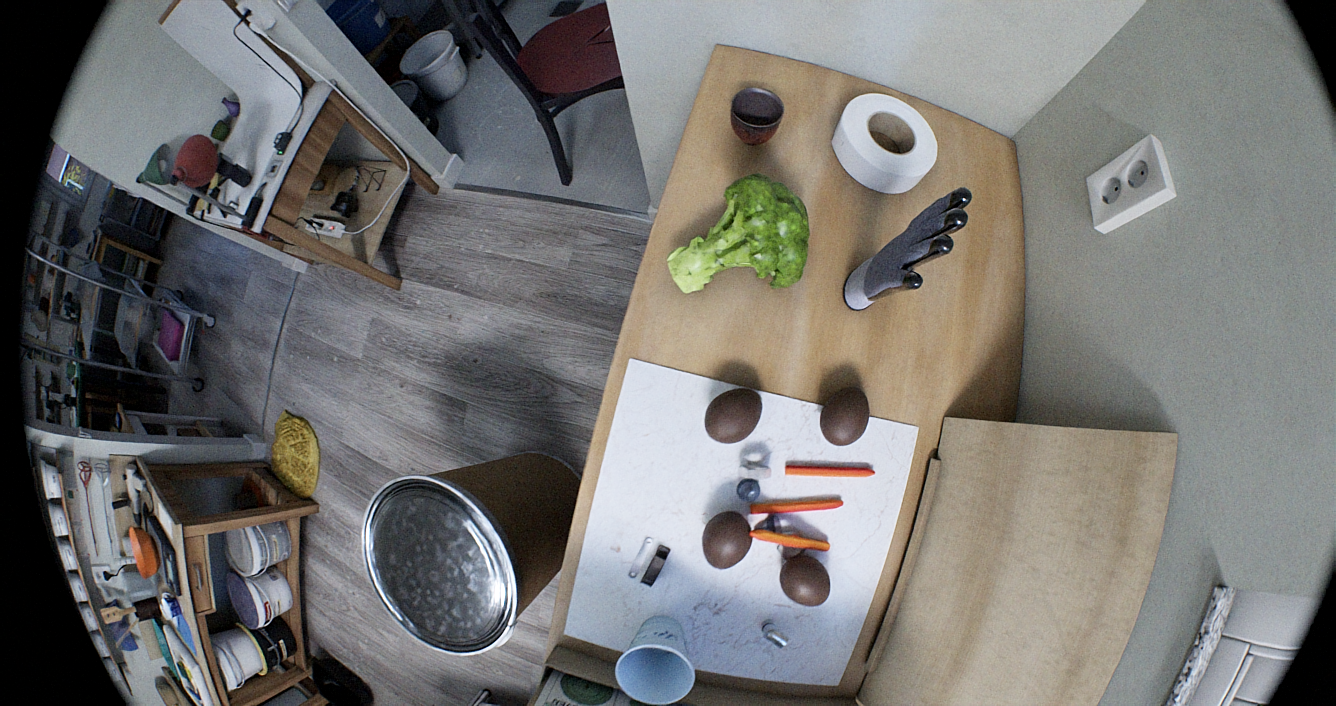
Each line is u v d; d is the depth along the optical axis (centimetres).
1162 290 26.4
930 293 53.2
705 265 47.6
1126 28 26.0
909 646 40.3
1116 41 28.9
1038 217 51.7
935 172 56.7
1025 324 52.6
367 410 137.3
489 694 115.0
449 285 146.0
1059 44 36.7
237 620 89.0
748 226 40.8
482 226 150.1
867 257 54.1
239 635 74.0
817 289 53.4
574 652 44.7
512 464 106.7
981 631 33.0
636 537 47.9
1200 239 20.7
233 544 87.4
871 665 42.4
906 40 50.4
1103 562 24.2
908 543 47.3
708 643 45.2
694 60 69.0
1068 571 27.3
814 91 59.3
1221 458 15.5
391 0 135.1
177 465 76.0
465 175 154.5
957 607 37.3
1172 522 19.2
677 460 49.5
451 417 137.1
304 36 59.3
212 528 68.9
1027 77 45.8
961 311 52.8
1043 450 35.3
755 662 44.5
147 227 142.8
